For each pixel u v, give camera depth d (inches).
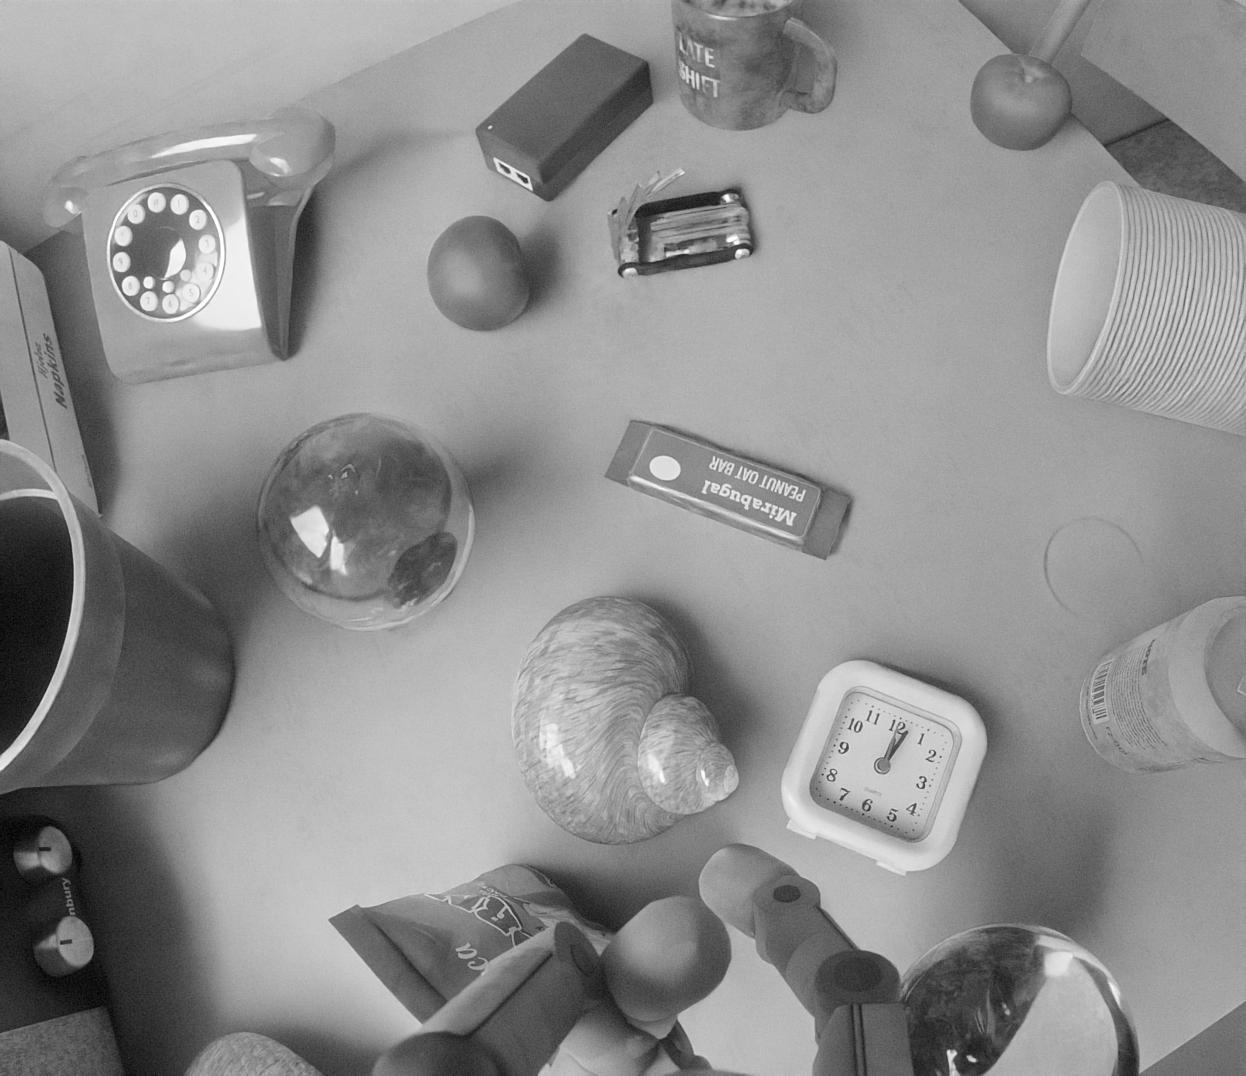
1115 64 26.21
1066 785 15.44
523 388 19.37
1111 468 17.35
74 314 21.79
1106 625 16.32
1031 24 39.89
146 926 16.29
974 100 19.22
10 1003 12.65
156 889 16.54
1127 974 14.15
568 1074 7.69
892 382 18.51
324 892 16.24
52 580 17.06
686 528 17.92
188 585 17.55
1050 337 18.31
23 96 20.07
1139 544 16.76
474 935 11.08
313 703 17.52
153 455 19.94
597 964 7.76
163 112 22.72
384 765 16.96
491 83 22.71
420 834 16.45
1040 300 18.81
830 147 20.78
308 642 17.97
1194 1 22.30
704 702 15.09
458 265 17.92
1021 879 14.99
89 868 16.80
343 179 22.11
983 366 18.41
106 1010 14.66
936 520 17.41
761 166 20.77
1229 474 17.01
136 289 18.75
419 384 19.70
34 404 18.56
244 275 18.66
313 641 17.96
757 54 18.66
